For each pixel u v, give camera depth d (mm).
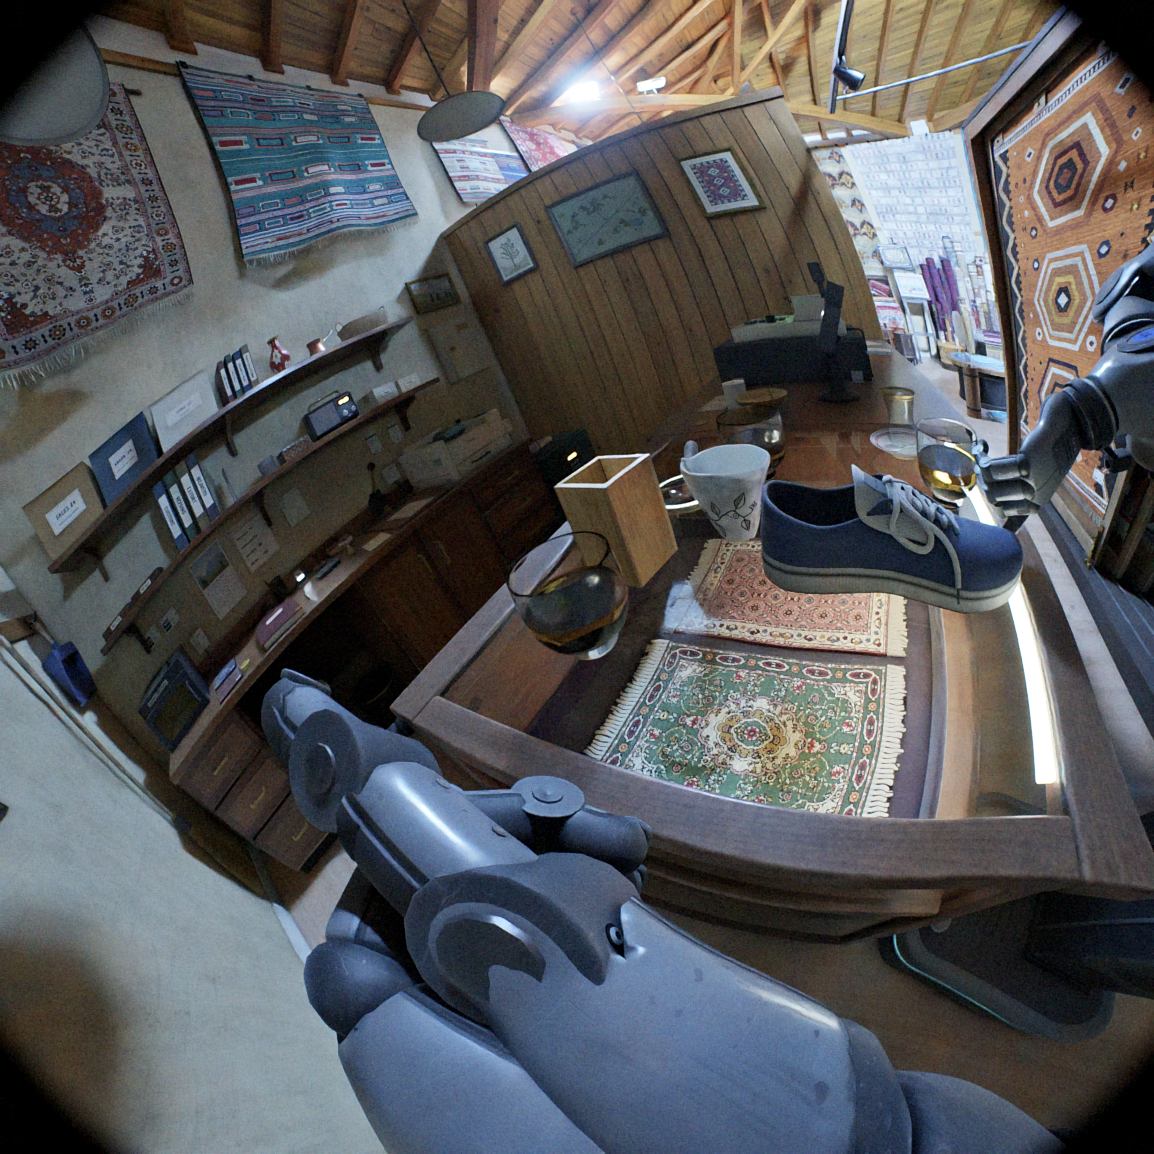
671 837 201
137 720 784
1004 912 199
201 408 915
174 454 860
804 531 283
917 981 271
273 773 1022
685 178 1116
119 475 630
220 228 709
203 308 852
